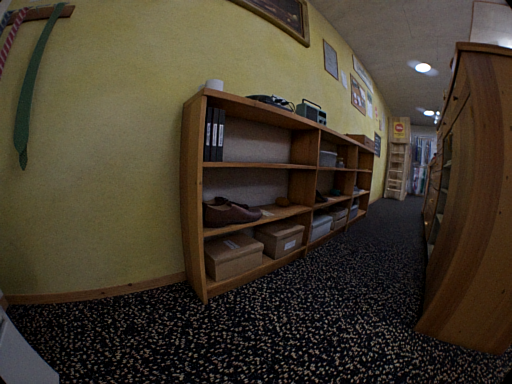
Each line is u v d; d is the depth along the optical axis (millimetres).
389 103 3369
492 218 242
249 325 608
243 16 784
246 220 796
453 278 344
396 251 1182
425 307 433
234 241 922
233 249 835
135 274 691
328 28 1386
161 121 680
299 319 640
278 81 1058
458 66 308
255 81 946
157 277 767
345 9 1104
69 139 440
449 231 494
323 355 439
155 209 731
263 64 957
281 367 406
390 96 2976
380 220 2029
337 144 1680
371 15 1056
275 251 973
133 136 617
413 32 1004
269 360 438
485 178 268
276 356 455
